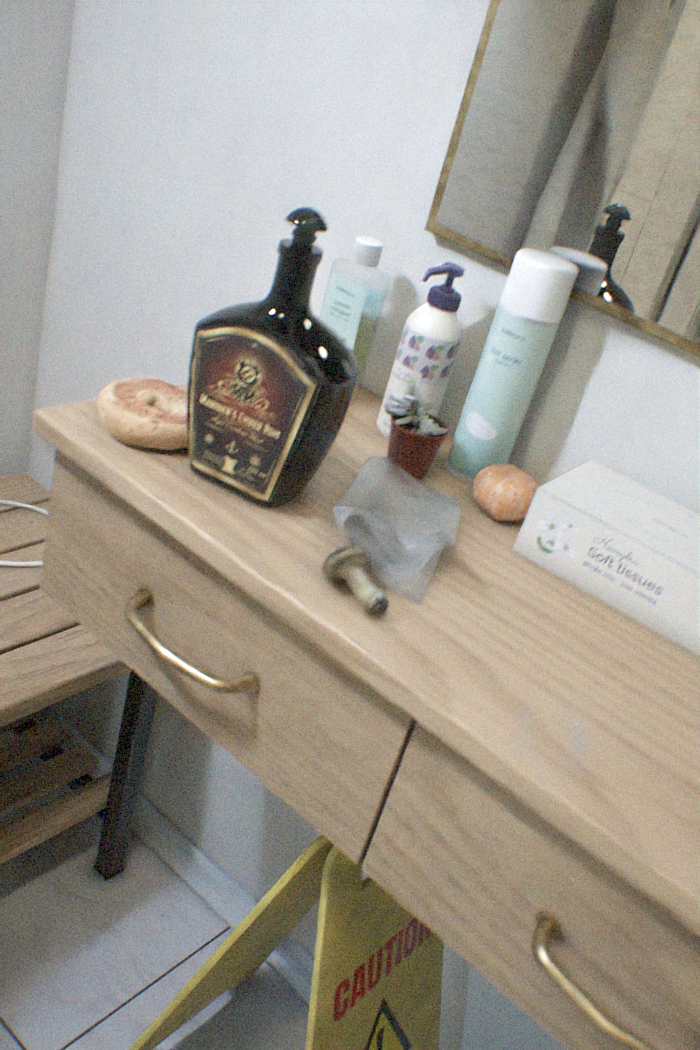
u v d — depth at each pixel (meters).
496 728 0.647
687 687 0.745
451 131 0.940
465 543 0.843
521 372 0.886
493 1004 1.200
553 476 0.966
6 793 1.391
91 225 1.295
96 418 0.862
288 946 1.410
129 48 1.172
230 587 0.776
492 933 0.696
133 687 1.302
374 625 0.709
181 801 1.503
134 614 0.814
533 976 0.682
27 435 1.498
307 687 0.750
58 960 1.350
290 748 0.780
